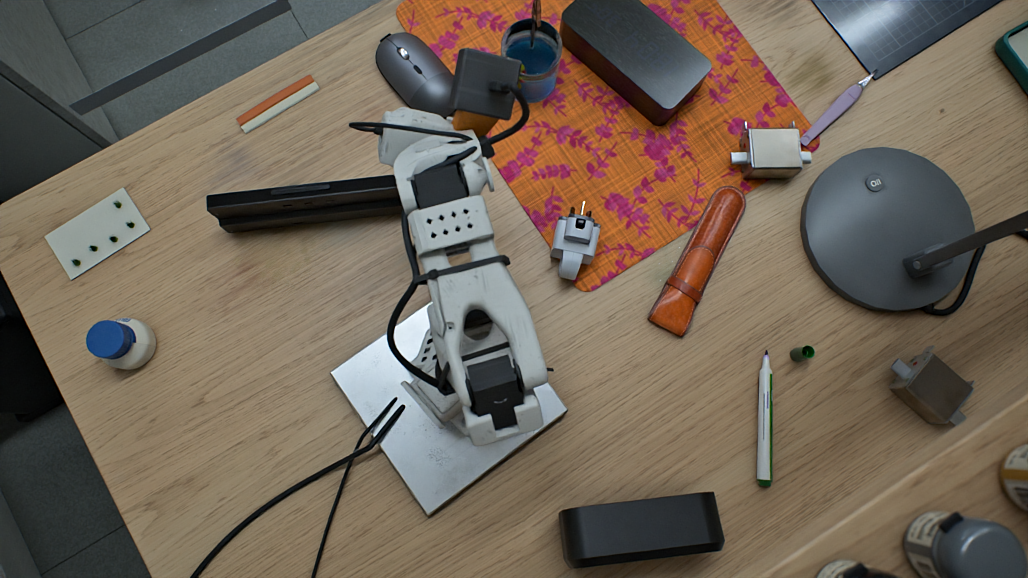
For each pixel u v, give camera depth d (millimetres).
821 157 745
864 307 713
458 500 674
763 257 723
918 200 712
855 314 713
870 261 700
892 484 353
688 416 692
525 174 735
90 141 1346
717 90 756
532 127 745
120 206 722
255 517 665
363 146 741
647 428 689
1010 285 721
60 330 700
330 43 763
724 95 755
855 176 717
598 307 711
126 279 711
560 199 730
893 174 718
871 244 703
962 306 716
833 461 685
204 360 696
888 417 694
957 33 774
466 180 476
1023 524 348
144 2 1605
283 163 736
